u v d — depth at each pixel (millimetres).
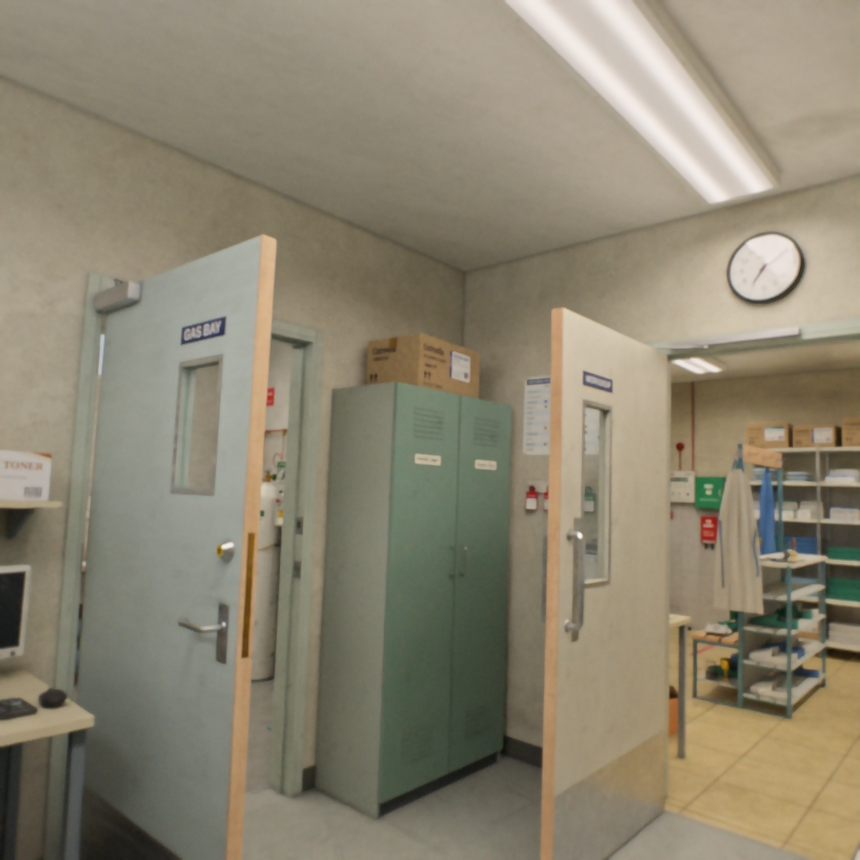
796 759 3480
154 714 1894
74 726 1694
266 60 2035
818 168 2560
